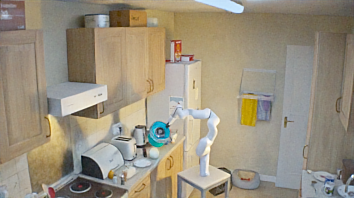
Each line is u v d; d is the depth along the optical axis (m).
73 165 2.762
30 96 1.841
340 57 2.572
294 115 4.176
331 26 3.882
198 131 4.342
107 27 2.609
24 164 2.202
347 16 3.756
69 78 2.606
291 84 4.112
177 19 4.755
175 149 3.682
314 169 2.852
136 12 3.090
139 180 2.764
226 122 4.759
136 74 3.138
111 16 3.026
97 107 2.543
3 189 1.983
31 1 2.131
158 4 3.119
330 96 2.671
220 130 4.824
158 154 3.201
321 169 2.823
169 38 4.663
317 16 3.933
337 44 2.562
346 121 2.268
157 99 3.976
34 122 1.889
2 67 1.623
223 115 4.758
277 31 4.193
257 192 4.332
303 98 4.089
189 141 3.988
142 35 3.200
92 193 2.501
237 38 4.442
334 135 2.717
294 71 4.074
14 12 1.707
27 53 1.786
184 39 4.773
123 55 2.865
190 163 4.112
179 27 4.767
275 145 4.514
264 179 4.667
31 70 1.831
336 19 3.837
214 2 1.845
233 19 4.410
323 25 3.923
